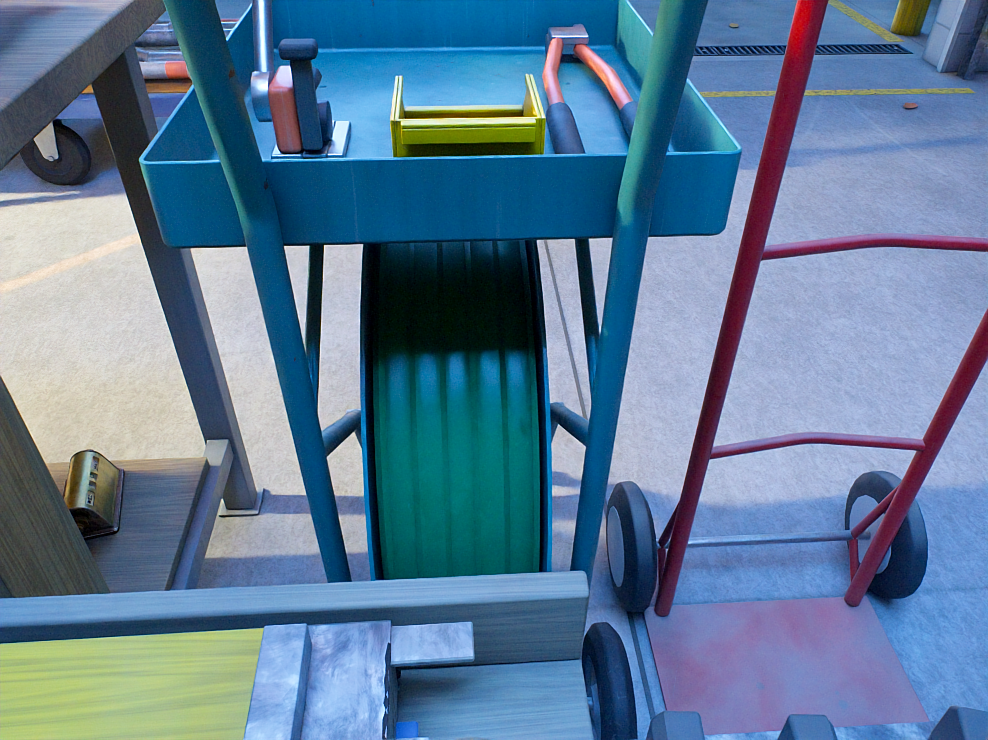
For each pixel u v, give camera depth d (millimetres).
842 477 1469
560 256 2105
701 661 1160
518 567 747
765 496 1430
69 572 563
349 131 685
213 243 533
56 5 737
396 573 742
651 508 1405
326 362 1732
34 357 1737
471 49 887
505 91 782
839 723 1089
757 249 797
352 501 1412
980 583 1283
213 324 1843
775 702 1112
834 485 1453
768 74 3320
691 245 2159
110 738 360
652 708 1110
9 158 539
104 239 2157
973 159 2637
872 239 832
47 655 393
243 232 510
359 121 715
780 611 1228
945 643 1196
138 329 1824
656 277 2025
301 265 2057
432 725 459
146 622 438
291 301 549
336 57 863
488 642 473
